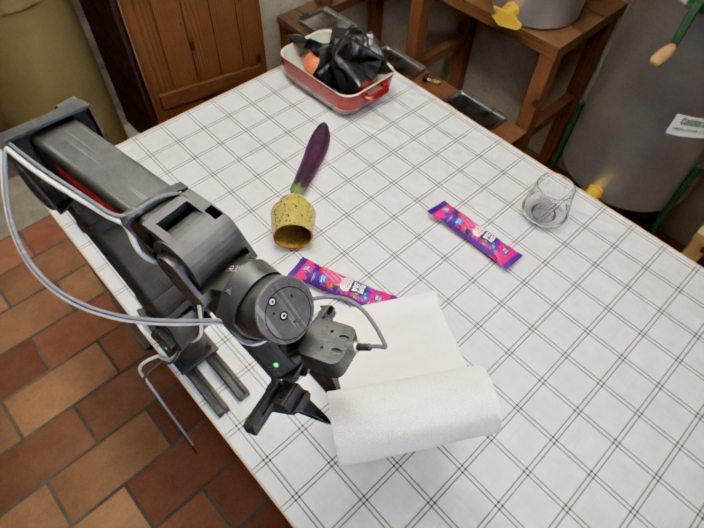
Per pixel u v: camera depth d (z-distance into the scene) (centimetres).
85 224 64.1
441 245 104.4
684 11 116.2
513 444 81.6
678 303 98.0
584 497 77.3
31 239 190.6
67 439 149.2
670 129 134.2
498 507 76.2
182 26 176.9
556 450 81.2
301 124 124.6
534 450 81.1
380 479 77.9
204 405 83.7
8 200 50.5
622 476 79.3
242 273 47.0
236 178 113.5
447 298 97.0
